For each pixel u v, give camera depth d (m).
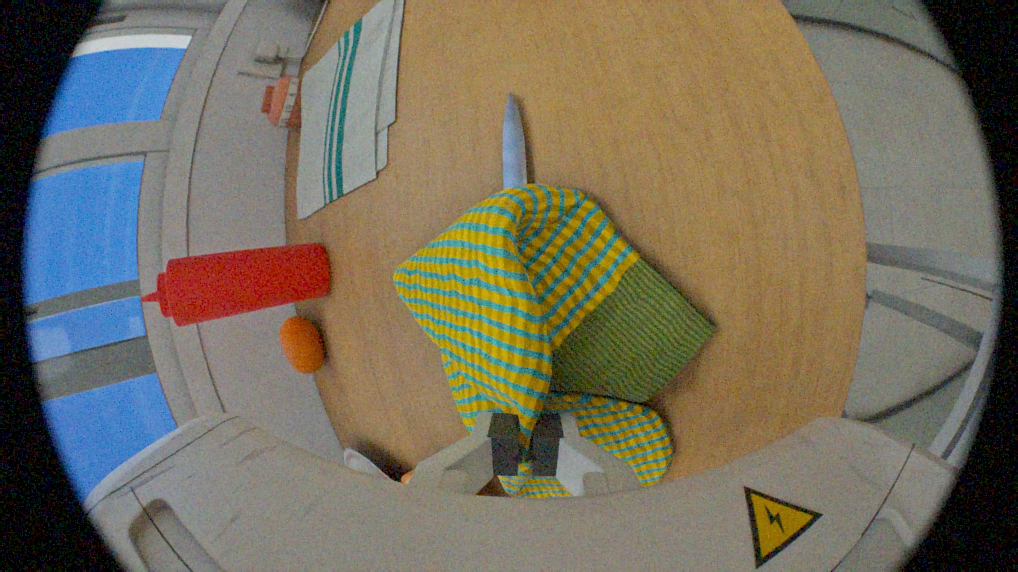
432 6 0.121
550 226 0.099
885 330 0.320
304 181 0.225
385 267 0.163
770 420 0.064
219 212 0.212
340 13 0.202
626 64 0.078
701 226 0.076
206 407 0.158
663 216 0.083
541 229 0.099
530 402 0.077
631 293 0.085
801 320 0.058
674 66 0.069
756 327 0.068
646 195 0.085
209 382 0.173
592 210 0.091
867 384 0.360
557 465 0.070
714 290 0.076
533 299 0.081
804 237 0.055
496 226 0.080
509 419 0.081
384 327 0.174
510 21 0.098
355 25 0.161
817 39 0.296
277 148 0.286
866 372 0.374
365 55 0.156
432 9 0.121
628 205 0.089
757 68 0.052
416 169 0.139
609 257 0.090
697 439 0.081
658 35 0.069
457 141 0.122
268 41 0.218
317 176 0.208
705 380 0.080
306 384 0.309
